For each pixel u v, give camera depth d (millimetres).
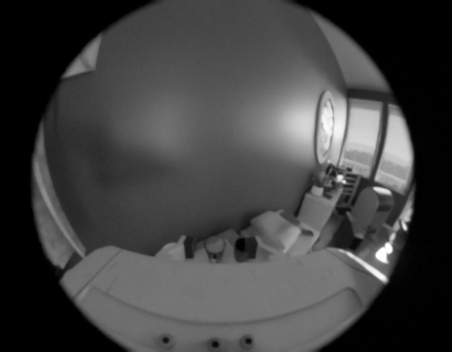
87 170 221
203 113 356
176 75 265
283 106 535
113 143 247
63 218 149
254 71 379
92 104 173
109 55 136
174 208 423
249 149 514
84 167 213
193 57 260
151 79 235
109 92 188
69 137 160
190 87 301
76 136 174
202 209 495
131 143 276
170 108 299
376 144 1304
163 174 360
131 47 158
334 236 1345
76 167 197
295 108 596
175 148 352
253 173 584
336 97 1043
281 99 510
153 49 193
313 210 1054
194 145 382
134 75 206
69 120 145
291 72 479
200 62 277
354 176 1867
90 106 172
